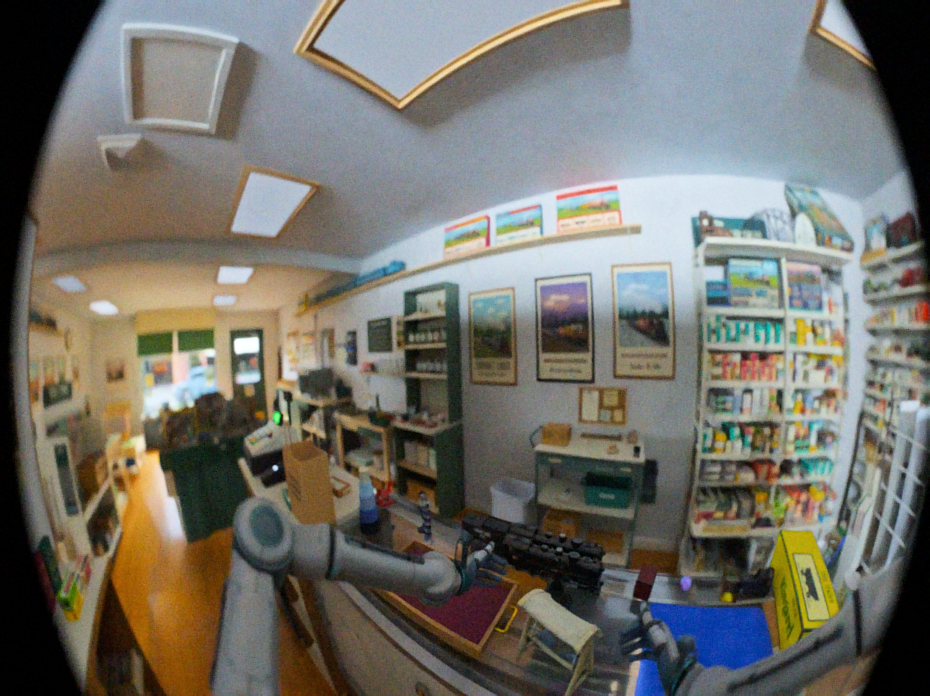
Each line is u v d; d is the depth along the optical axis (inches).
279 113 40.53
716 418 57.37
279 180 63.77
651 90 38.66
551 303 96.26
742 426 53.55
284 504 44.75
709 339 58.23
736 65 20.78
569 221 86.28
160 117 18.95
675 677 8.22
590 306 88.26
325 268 139.12
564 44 34.45
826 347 30.39
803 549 10.63
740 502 50.47
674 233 69.31
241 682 4.75
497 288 108.59
